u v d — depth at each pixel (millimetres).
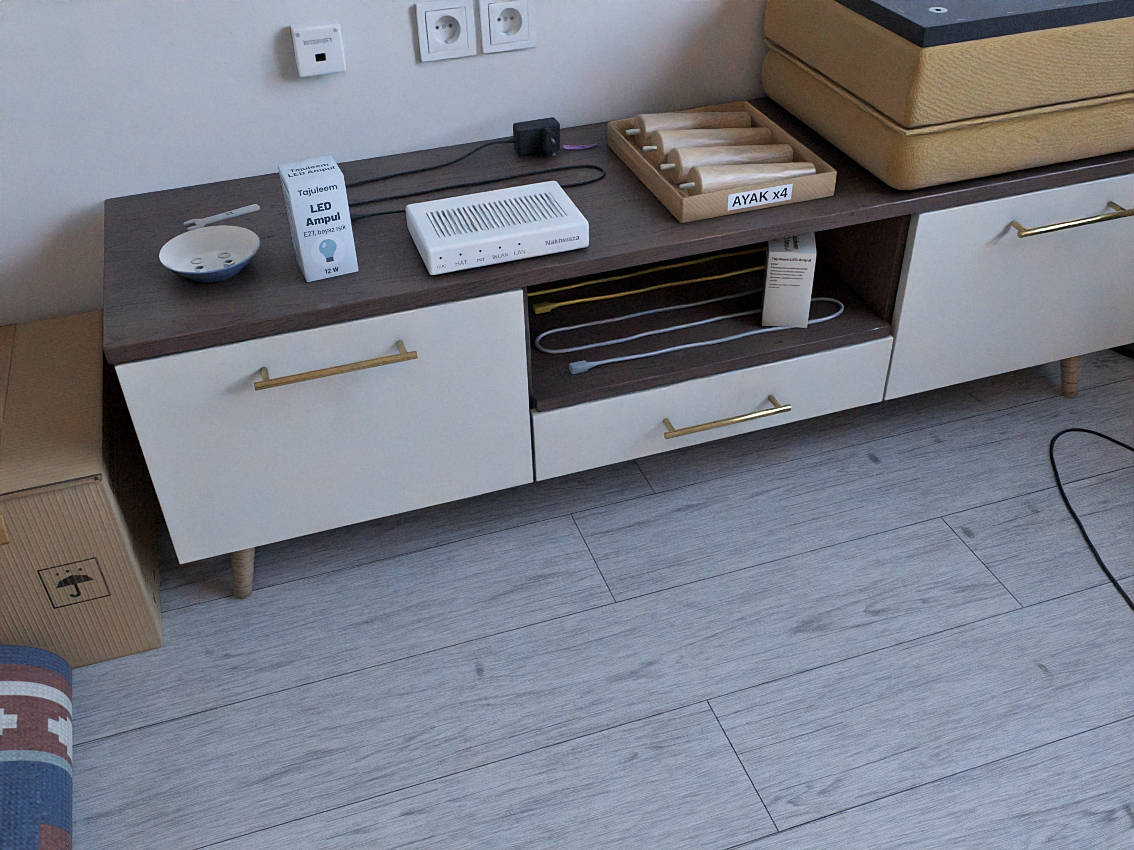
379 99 1563
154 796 1274
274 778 1289
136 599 1395
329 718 1356
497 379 1382
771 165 1430
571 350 1513
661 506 1652
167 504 1333
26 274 1548
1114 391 1852
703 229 1375
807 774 1273
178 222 1432
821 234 1680
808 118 1572
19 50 1383
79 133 1462
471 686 1389
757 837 1210
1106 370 1901
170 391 1247
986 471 1695
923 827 1214
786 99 1619
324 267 1293
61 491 1272
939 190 1444
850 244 1605
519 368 1383
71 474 1276
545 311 1598
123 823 1247
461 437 1417
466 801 1257
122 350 1200
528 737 1325
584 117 1679
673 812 1238
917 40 1313
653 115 1551
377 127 1586
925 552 1558
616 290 1645
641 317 1582
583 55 1621
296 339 1259
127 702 1385
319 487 1391
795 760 1288
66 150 1469
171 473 1310
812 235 1511
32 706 1265
